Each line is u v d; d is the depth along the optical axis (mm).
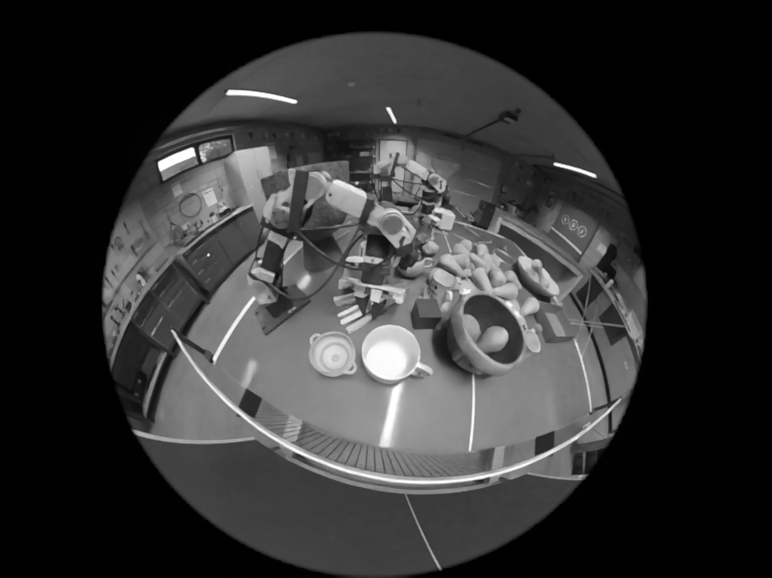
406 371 300
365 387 296
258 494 121
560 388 214
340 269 545
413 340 286
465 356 237
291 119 1515
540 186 2219
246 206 1641
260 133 1272
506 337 265
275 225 206
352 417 254
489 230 1417
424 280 511
